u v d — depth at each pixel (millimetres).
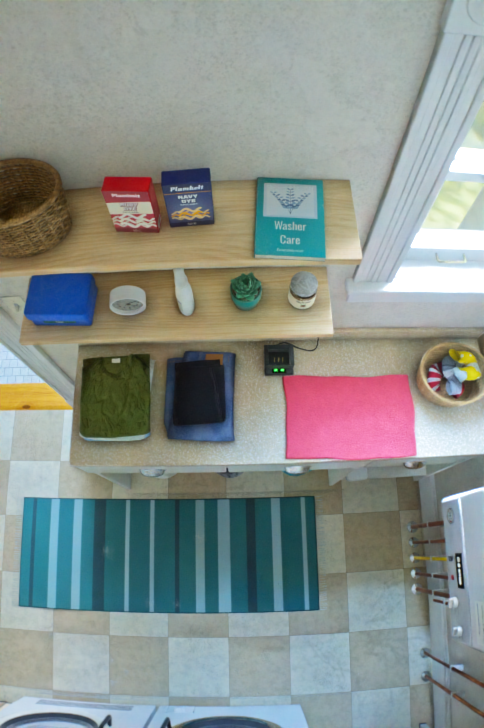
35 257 961
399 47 703
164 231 975
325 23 668
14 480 2527
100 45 693
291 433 1681
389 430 1682
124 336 1292
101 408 1651
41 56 700
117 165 963
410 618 2271
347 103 821
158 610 2300
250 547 2403
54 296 1252
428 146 896
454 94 766
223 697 2160
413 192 1026
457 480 2053
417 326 1744
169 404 1697
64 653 2228
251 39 697
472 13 606
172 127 873
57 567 2369
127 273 1357
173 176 861
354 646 2233
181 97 806
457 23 627
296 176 1012
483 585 1164
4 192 959
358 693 2153
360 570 2360
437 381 1713
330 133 893
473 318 1680
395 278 1413
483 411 1704
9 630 2260
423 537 2407
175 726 1727
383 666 2195
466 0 589
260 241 949
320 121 864
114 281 1349
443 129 851
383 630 2256
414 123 834
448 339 1800
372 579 2343
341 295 1521
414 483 2502
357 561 2375
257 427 1697
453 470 2098
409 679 2168
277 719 1920
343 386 1737
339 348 1792
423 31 671
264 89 794
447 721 1943
